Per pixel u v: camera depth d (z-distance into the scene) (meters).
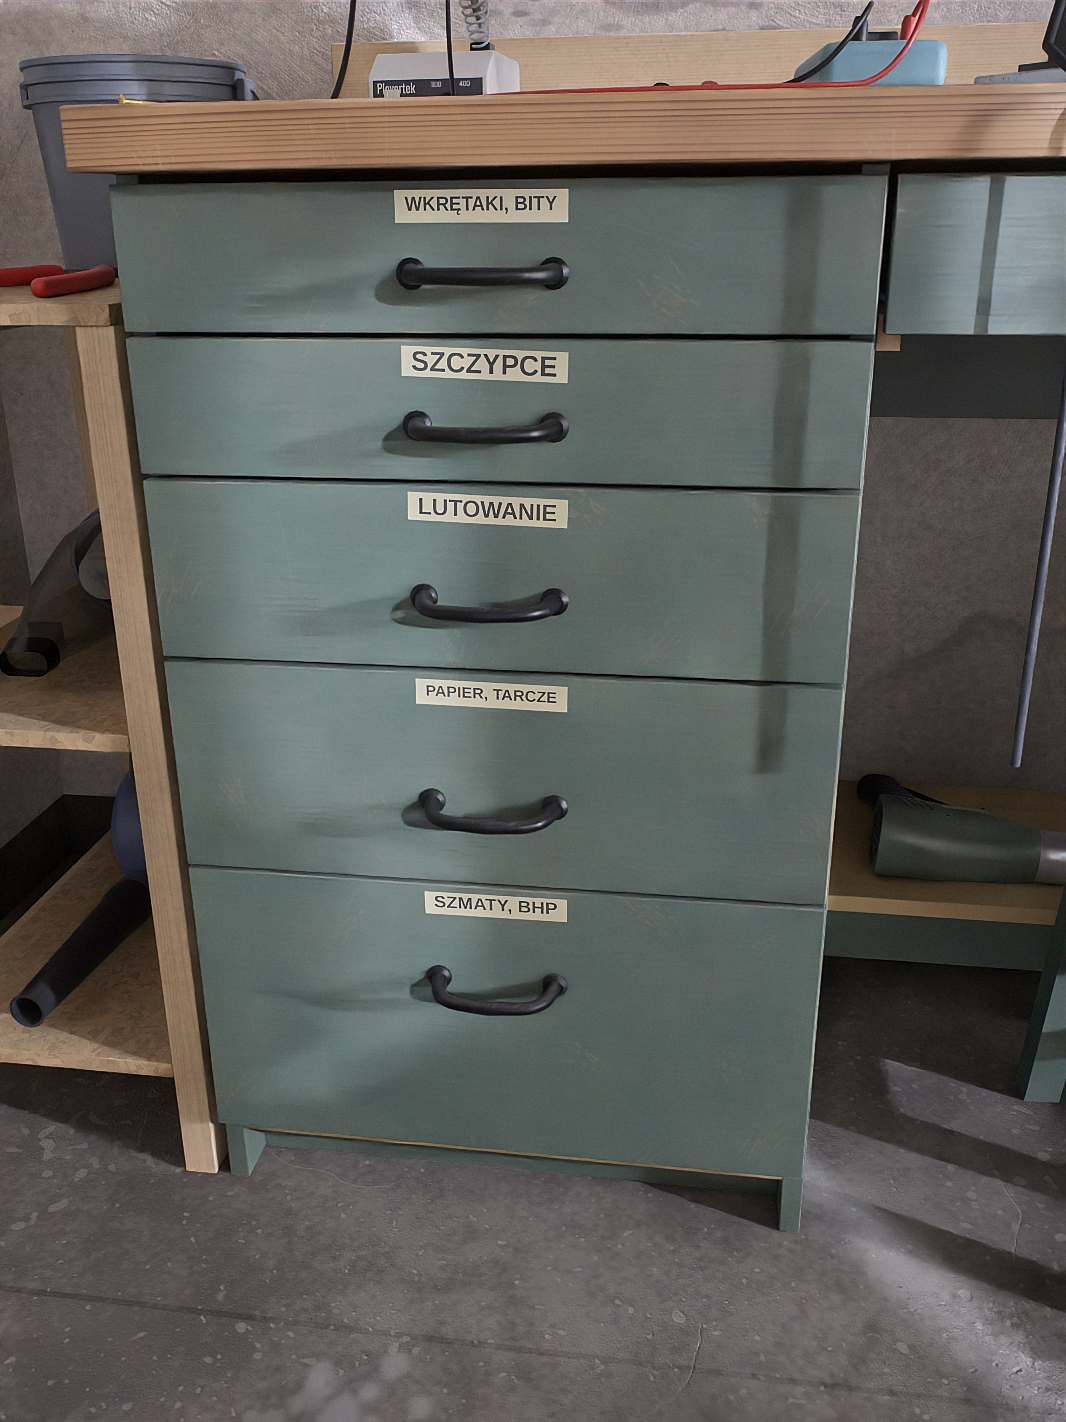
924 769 1.594
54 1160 1.234
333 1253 1.120
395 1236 1.138
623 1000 1.053
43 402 1.593
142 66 1.203
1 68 1.457
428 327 0.881
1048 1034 1.266
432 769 1.003
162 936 1.124
